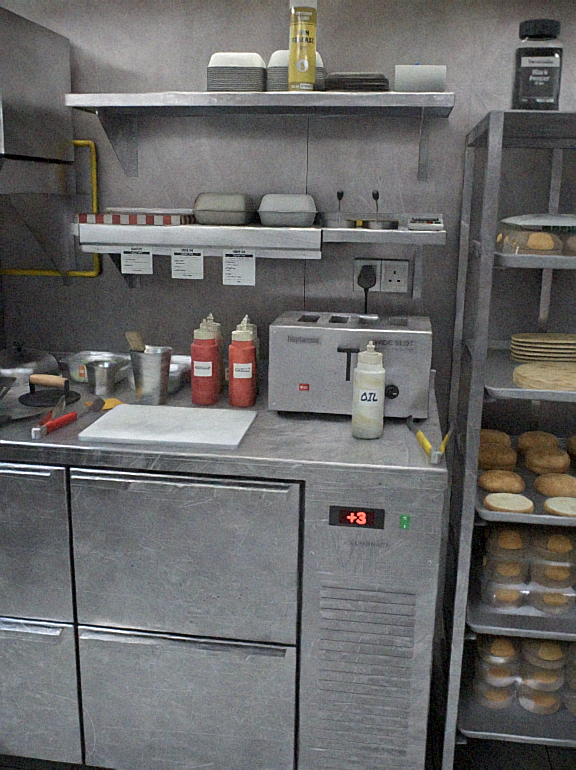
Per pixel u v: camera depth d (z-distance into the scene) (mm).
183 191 2149
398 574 1562
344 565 1575
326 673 1636
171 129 2116
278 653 1613
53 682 1734
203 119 2097
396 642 1594
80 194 2192
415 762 1655
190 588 1630
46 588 1681
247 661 1611
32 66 1875
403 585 1566
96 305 2260
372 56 2001
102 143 2151
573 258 1451
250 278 1908
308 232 1847
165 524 1605
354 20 1987
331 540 1566
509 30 1940
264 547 1584
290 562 1584
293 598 1601
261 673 1652
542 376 1614
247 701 1673
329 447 1609
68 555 1655
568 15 1913
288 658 1635
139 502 1602
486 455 1875
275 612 1614
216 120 2093
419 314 2133
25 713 1765
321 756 1679
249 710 1677
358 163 2066
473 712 1806
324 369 1785
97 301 2257
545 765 1975
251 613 1623
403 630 1588
